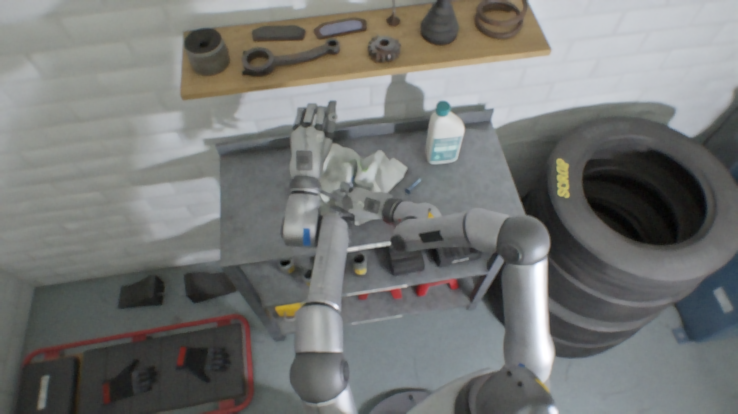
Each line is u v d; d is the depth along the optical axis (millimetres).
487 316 2126
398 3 1177
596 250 1367
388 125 1518
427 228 993
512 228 846
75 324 2122
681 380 1988
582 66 1484
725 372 2002
